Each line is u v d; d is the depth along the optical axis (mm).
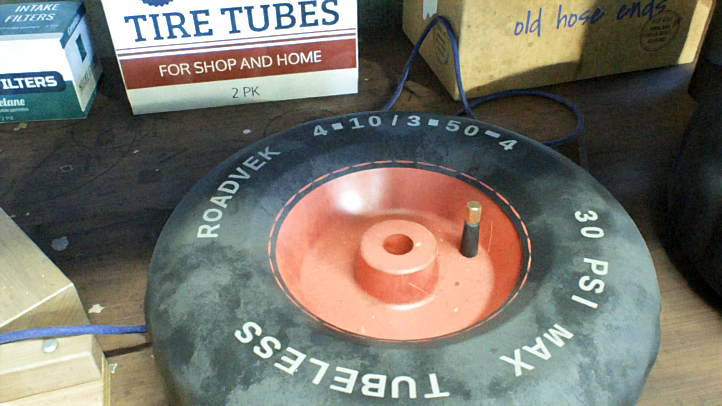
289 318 285
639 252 319
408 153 385
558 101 574
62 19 549
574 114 558
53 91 551
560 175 356
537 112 561
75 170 512
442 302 335
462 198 375
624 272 301
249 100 581
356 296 339
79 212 473
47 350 327
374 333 321
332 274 352
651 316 292
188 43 539
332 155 381
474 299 336
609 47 586
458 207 376
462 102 546
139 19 521
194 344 279
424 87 598
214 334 278
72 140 544
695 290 403
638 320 287
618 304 286
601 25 569
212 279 302
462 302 335
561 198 342
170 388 289
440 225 380
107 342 382
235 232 328
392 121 401
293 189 363
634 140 526
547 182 353
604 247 312
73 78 546
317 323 289
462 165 376
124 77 549
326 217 376
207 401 265
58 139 546
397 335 319
